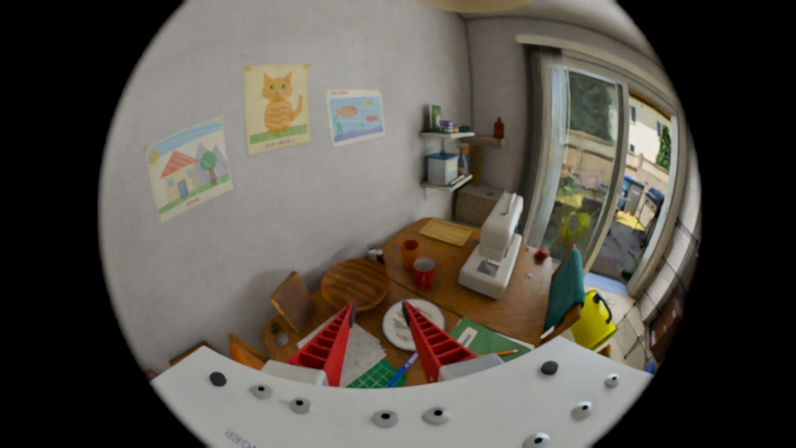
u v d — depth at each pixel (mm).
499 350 404
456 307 584
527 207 1593
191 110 220
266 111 411
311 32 392
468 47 1227
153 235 183
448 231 1008
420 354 90
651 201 1007
